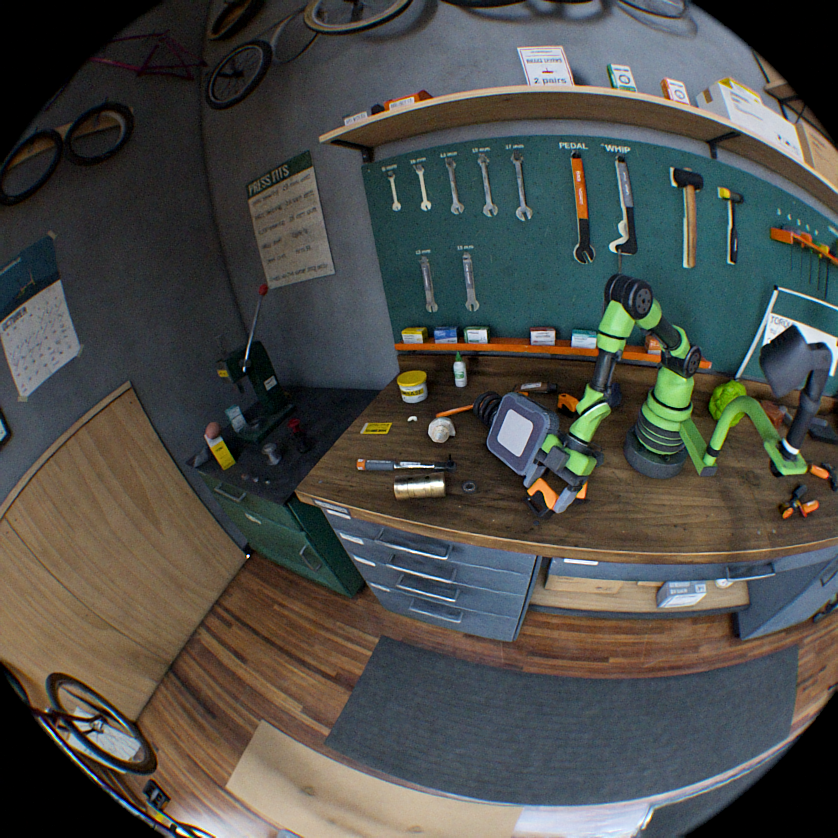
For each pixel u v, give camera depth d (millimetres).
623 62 315
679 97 259
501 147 672
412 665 1029
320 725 784
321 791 488
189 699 754
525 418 641
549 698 798
